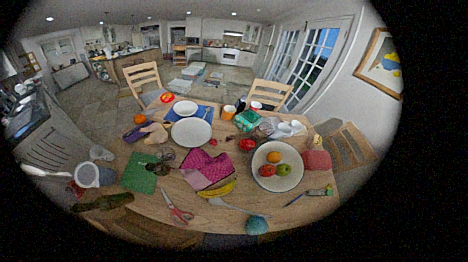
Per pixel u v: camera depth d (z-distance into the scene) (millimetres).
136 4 1329
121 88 2002
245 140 388
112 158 277
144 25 3618
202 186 237
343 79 422
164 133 439
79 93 1716
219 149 410
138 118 479
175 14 2655
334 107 494
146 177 242
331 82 564
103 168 185
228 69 3707
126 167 261
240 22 3095
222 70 3542
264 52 2738
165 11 2208
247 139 392
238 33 3344
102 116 1246
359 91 254
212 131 511
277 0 846
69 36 1395
